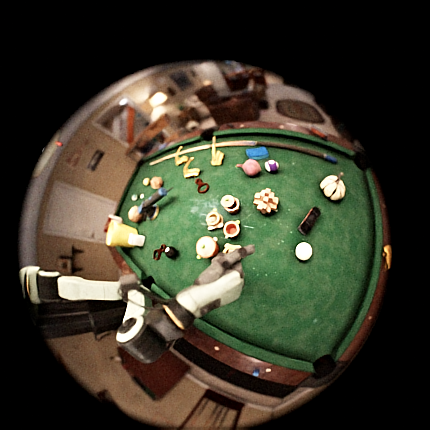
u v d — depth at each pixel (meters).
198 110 1.558
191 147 0.603
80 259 1.313
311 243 0.259
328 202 0.223
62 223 0.849
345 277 0.167
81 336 0.710
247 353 0.259
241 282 0.177
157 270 0.559
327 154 0.191
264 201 0.286
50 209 0.561
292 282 0.277
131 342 0.089
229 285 0.169
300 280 0.264
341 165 0.156
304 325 0.219
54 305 0.139
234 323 0.344
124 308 0.456
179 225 0.523
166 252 0.463
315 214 0.233
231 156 0.441
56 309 0.137
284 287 0.288
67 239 1.000
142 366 0.807
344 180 0.163
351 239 0.164
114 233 0.536
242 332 0.323
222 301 0.179
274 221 0.331
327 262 0.219
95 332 0.247
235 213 0.402
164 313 0.141
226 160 0.451
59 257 0.842
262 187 0.360
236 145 0.430
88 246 1.444
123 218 0.925
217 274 0.174
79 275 1.310
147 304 0.231
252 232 0.365
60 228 0.830
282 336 0.249
